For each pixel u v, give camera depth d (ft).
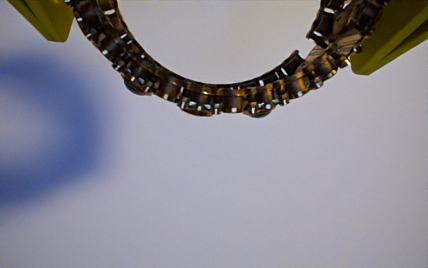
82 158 0.508
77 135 0.500
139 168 0.519
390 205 0.566
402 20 0.191
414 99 0.525
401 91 0.521
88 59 0.476
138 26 0.471
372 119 0.528
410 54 0.508
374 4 0.198
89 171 0.514
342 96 0.516
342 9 0.246
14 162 0.502
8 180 0.508
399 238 0.582
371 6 0.193
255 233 0.559
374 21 0.194
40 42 0.466
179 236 0.550
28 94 0.481
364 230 0.573
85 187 0.519
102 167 0.514
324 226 0.566
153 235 0.546
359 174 0.548
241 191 0.540
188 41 0.480
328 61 0.200
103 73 0.482
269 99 0.201
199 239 0.554
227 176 0.532
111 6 0.241
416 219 0.576
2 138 0.493
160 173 0.523
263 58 0.494
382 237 0.579
